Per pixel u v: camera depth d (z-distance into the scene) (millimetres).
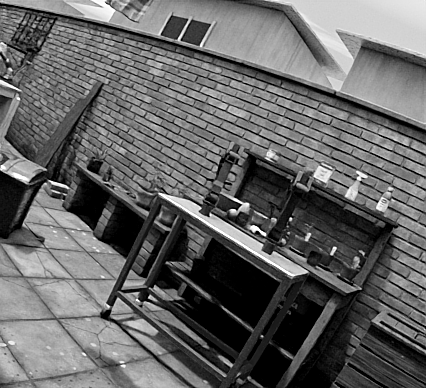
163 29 6583
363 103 2715
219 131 3325
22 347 1557
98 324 2109
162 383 1864
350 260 2592
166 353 2180
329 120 2851
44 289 2150
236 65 3370
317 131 2891
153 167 3619
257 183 3051
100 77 4290
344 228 2650
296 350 2334
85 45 4595
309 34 5982
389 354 1756
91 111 4248
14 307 1808
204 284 2752
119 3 1552
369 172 2635
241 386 2194
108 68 4248
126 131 3888
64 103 4551
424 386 1628
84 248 3074
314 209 2785
